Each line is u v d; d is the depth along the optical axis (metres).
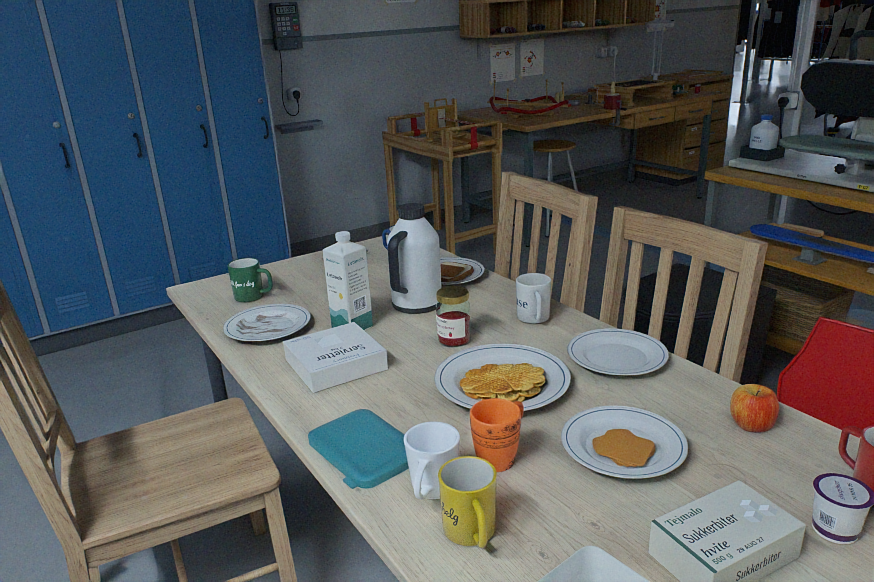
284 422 1.257
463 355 1.416
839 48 5.635
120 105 3.051
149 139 3.159
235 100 3.318
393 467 1.095
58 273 3.118
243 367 1.458
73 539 1.391
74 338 3.268
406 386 1.355
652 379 1.337
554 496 1.038
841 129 7.223
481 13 4.226
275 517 1.592
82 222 3.109
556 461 1.116
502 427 1.052
